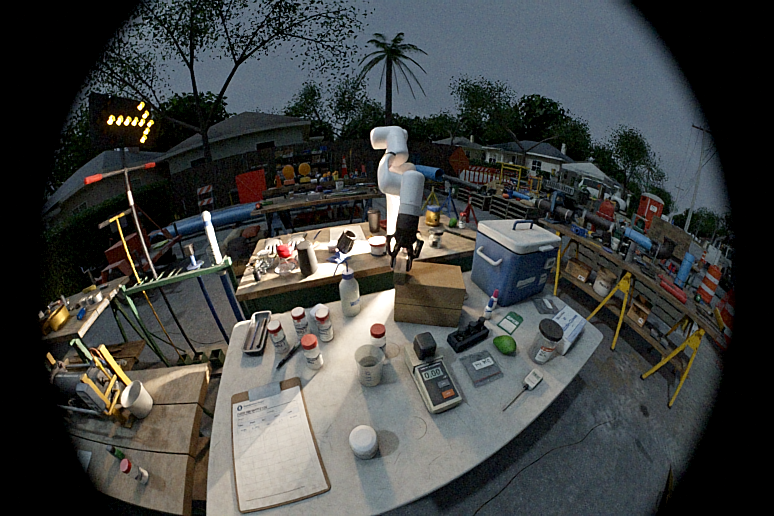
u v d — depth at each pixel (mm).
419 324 755
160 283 830
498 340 625
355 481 337
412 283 682
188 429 436
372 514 280
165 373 582
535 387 499
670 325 1294
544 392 479
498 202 4828
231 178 5992
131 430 319
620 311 1352
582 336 635
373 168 7850
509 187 10042
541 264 782
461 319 772
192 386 577
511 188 9878
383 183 667
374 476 349
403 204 634
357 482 336
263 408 454
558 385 487
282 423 429
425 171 4678
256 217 4573
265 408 455
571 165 9398
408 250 694
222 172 5752
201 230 4063
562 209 1815
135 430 329
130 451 258
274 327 578
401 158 744
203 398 577
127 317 931
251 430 396
